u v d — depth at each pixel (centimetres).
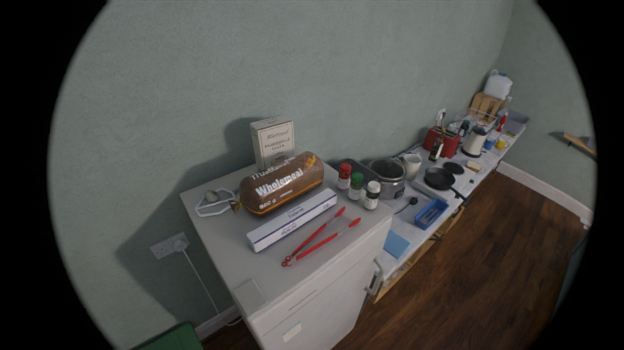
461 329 153.3
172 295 111.1
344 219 76.6
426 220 139.0
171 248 96.9
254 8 73.1
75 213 65.2
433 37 148.2
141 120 68.0
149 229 86.9
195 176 89.8
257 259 64.2
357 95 128.2
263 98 92.6
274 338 67.5
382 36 117.7
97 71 53.9
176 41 63.8
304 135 117.2
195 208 77.0
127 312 96.6
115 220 76.1
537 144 259.4
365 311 165.4
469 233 223.6
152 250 91.0
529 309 159.8
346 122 133.5
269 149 85.0
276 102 97.4
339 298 89.1
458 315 161.5
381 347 145.9
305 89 103.6
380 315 163.1
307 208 73.5
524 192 274.3
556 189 256.4
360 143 153.6
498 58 258.3
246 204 71.5
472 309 164.6
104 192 69.6
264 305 53.9
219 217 75.5
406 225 136.7
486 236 220.4
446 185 154.3
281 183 73.8
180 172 84.9
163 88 67.9
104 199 70.5
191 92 74.1
